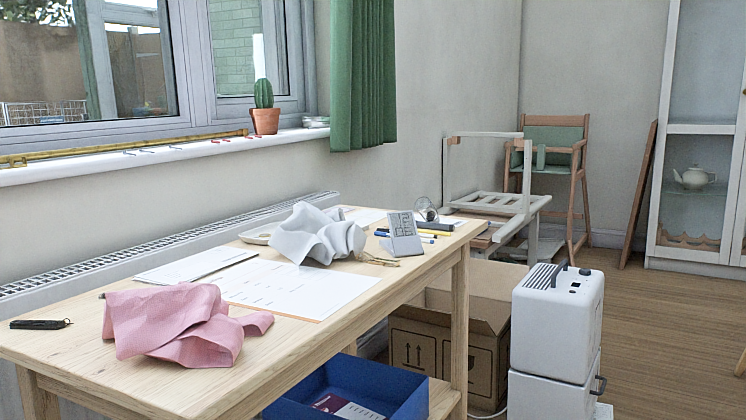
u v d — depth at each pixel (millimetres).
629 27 3322
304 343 754
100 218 1159
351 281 979
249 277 1012
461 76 2814
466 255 1387
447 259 1302
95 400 761
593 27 3419
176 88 1466
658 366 2125
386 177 2223
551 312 1564
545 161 3524
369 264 1073
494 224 2442
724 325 2465
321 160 1823
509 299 2061
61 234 1091
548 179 3745
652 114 3354
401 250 1112
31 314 873
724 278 3036
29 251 1042
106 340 775
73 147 1218
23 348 758
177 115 1477
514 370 1676
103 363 710
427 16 2408
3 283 1009
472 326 1758
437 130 2617
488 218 2601
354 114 1803
